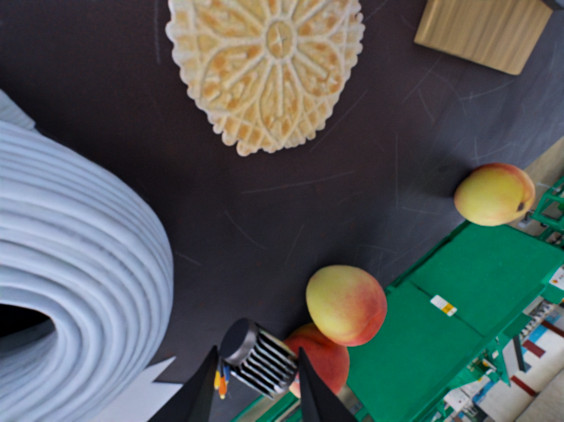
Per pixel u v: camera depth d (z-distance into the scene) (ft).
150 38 0.401
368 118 0.712
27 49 0.344
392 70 0.672
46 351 0.434
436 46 0.671
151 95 0.438
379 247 1.112
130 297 0.390
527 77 1.036
